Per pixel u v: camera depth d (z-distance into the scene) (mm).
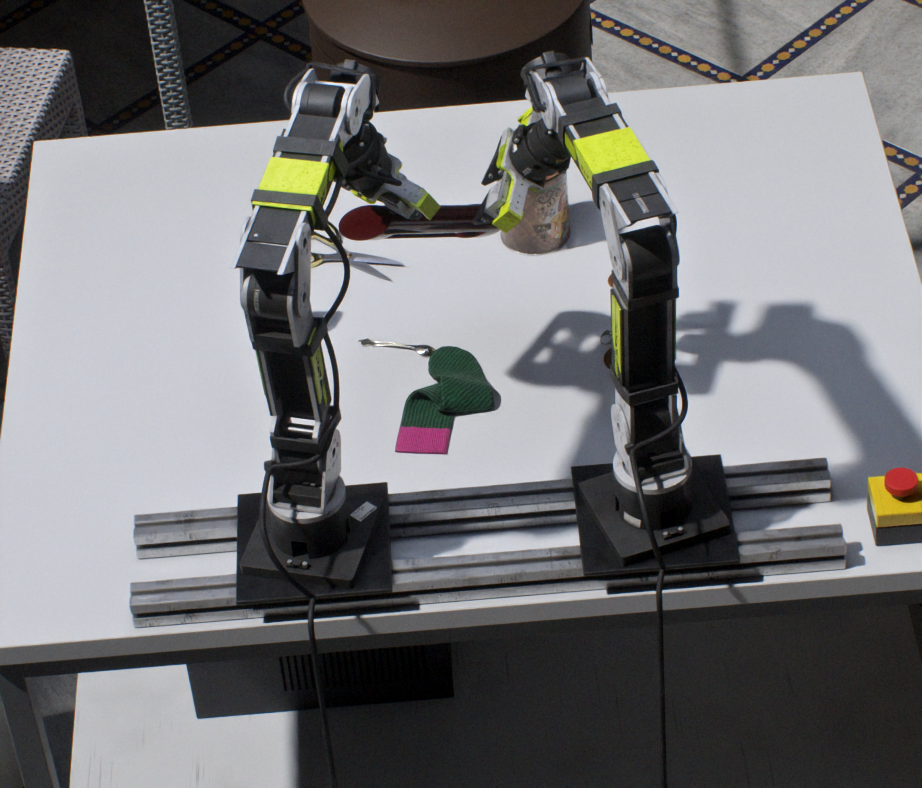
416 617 3253
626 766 3750
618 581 3246
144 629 3257
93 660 3290
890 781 3699
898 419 3443
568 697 3852
